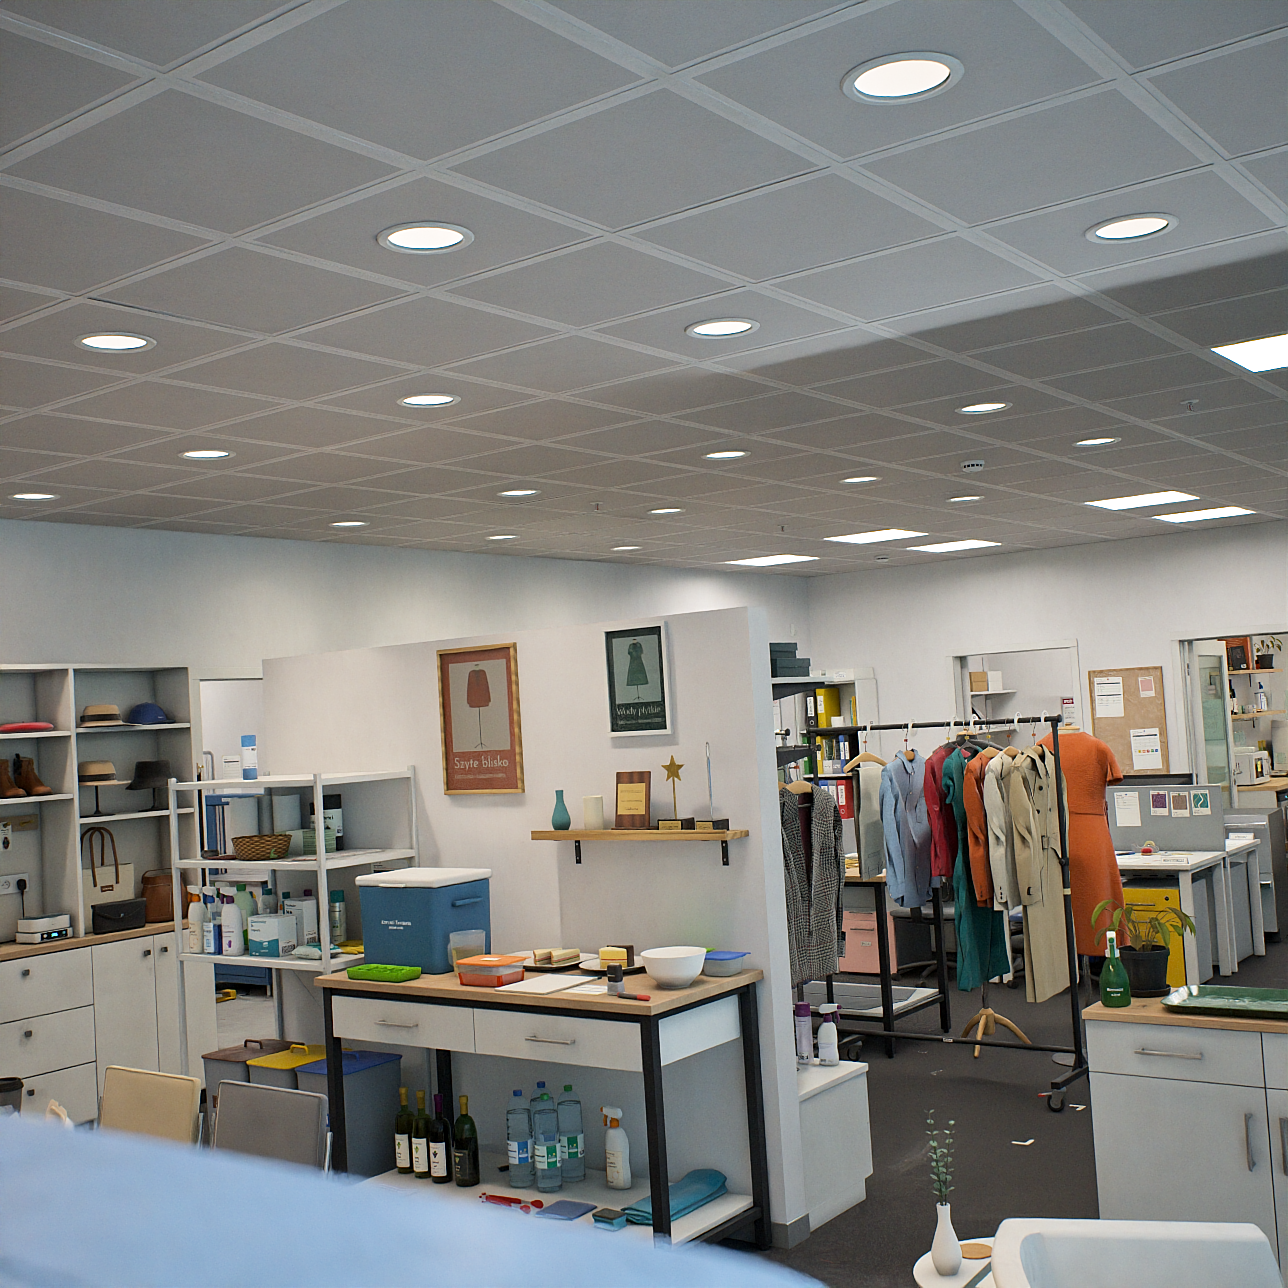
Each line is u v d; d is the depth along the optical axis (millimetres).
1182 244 3827
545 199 3216
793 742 12603
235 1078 5928
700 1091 5122
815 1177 5103
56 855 7037
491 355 4531
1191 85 2813
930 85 2756
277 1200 286
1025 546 11406
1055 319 4520
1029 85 2767
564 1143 5236
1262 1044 4044
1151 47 2636
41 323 3915
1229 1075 4084
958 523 9653
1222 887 8973
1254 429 6722
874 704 12510
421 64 2527
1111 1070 4278
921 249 3735
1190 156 3192
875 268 3874
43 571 7247
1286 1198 3995
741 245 3616
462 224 3344
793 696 12660
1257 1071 4040
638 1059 4526
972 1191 5366
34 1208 291
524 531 8735
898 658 12458
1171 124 2996
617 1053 4574
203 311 3903
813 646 12944
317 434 5567
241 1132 4111
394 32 2406
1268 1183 4023
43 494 6463
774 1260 4812
